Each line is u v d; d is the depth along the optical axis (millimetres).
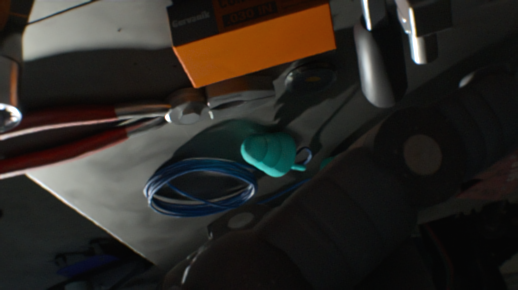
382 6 270
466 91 113
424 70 425
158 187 473
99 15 313
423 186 104
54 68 342
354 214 100
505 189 633
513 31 403
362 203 101
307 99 427
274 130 456
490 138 111
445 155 107
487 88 114
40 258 2989
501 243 3481
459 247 3102
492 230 2697
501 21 390
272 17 301
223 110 395
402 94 318
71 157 407
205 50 312
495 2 370
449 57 416
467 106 112
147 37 336
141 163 459
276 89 408
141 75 365
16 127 365
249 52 321
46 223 2647
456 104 112
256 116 433
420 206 104
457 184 106
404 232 105
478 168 112
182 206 533
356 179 103
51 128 393
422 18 166
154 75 368
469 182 611
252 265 94
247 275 94
